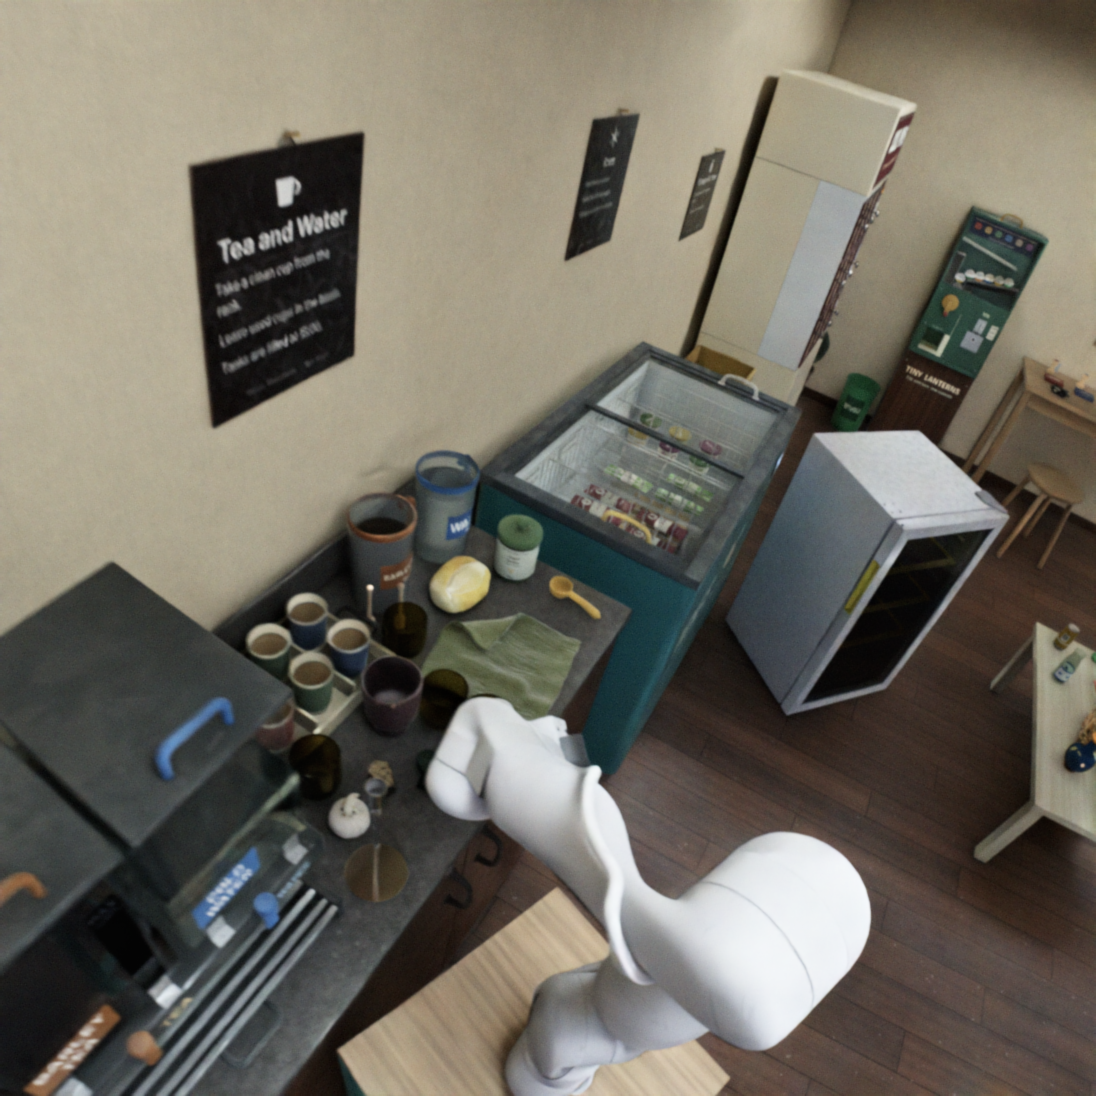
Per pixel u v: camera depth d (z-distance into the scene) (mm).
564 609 1473
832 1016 1733
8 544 762
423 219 1194
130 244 738
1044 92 2966
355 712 1204
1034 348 3574
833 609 2205
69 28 566
